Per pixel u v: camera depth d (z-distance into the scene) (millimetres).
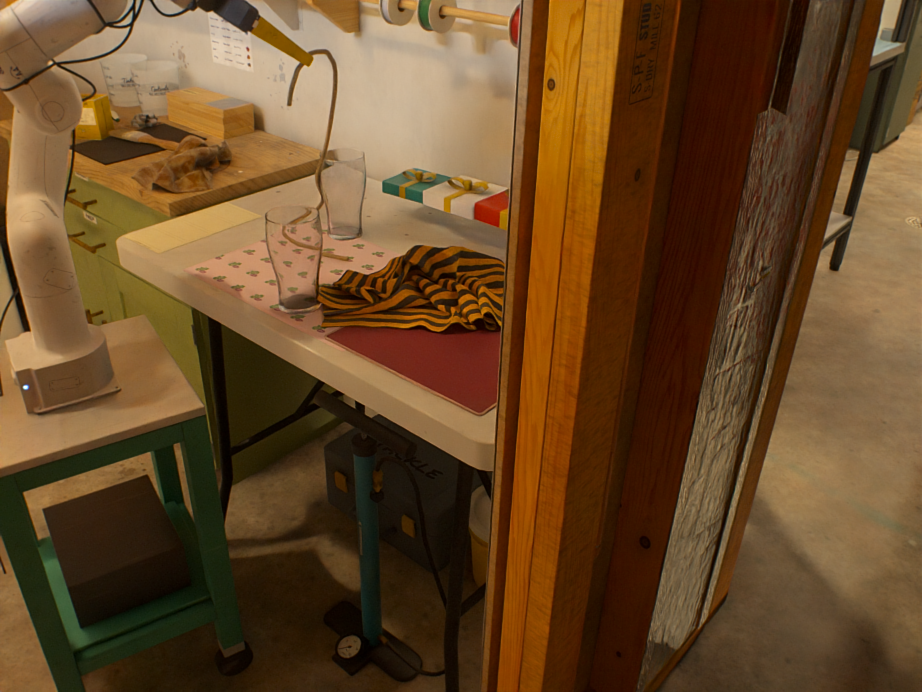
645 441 1219
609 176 726
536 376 868
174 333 1885
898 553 1897
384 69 1709
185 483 2057
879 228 3610
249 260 1448
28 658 1596
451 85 1606
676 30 810
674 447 1187
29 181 1224
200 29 2083
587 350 816
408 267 1322
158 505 1518
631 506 1287
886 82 2839
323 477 2090
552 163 752
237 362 1919
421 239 1543
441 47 1587
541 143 751
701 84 958
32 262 1156
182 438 1270
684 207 1033
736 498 1495
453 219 1630
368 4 1670
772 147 1010
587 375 836
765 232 1105
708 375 1121
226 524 1936
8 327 2344
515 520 981
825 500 2053
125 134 1940
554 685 1107
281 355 1254
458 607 1364
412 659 1606
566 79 708
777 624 1714
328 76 1831
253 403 2005
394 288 1299
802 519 1992
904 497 2068
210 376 1873
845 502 2048
